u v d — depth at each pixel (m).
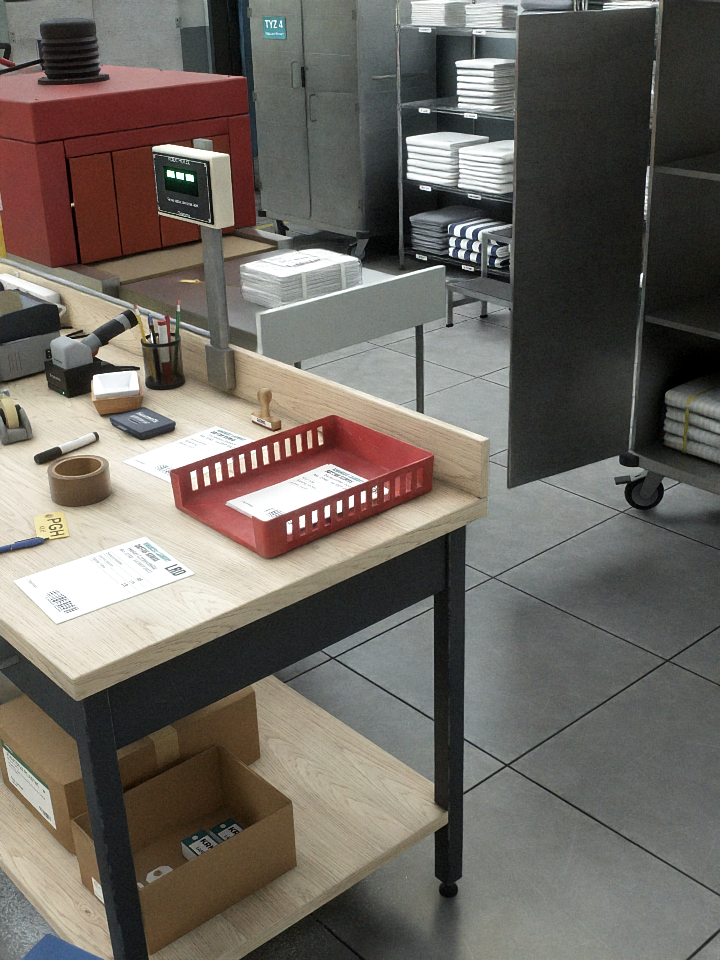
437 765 2.120
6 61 4.213
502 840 2.376
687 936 2.125
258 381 2.264
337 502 1.859
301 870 2.010
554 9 5.301
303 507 1.723
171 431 2.182
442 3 5.769
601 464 4.060
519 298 3.194
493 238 5.448
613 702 2.796
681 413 3.580
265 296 2.927
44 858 2.052
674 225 3.441
